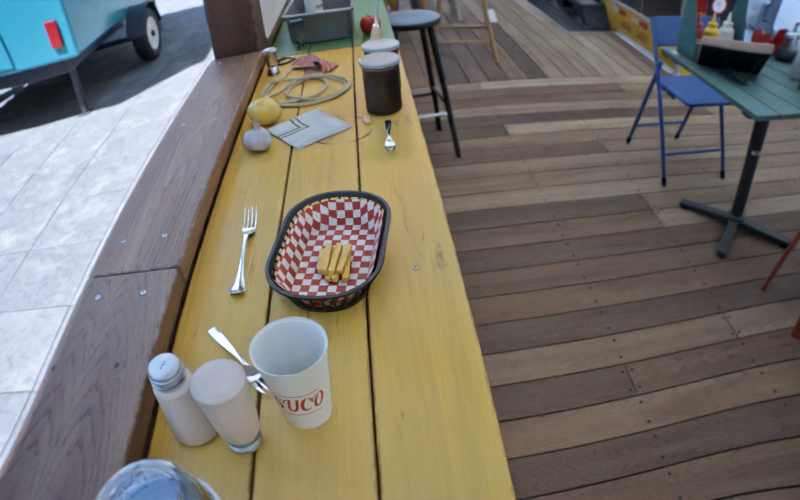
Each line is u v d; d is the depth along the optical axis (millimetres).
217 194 1036
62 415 546
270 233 875
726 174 2611
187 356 679
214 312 741
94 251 2594
